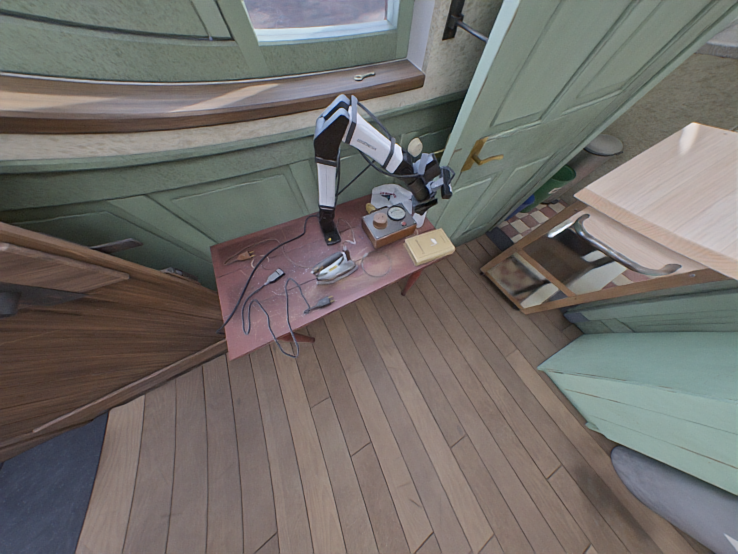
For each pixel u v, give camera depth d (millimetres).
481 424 1156
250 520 959
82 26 436
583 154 1624
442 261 1658
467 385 1241
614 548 1010
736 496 892
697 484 940
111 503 987
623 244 781
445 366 1284
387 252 778
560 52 535
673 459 907
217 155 554
